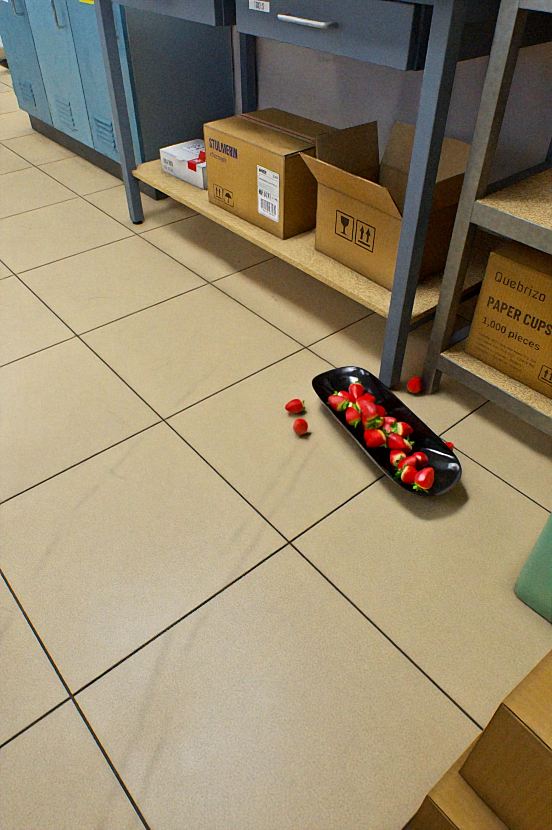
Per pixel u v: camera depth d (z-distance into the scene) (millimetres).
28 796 824
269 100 2221
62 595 1060
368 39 1102
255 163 1609
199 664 967
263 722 900
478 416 1418
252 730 892
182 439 1360
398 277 1289
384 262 1435
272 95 2197
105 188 2466
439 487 1181
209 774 847
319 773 848
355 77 1873
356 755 866
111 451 1328
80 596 1059
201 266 1965
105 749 871
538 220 1072
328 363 1573
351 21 1113
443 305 1316
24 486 1251
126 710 913
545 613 1017
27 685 940
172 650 985
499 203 1128
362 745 876
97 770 850
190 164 1924
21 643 992
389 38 1068
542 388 1269
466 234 1189
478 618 1029
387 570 1101
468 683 945
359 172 1574
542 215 1088
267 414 1421
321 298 1816
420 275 1486
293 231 1674
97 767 853
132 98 2092
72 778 842
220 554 1126
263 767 854
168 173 2045
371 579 1086
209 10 1401
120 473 1279
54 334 1670
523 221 1081
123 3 1661
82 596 1059
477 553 1129
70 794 827
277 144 1574
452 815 550
